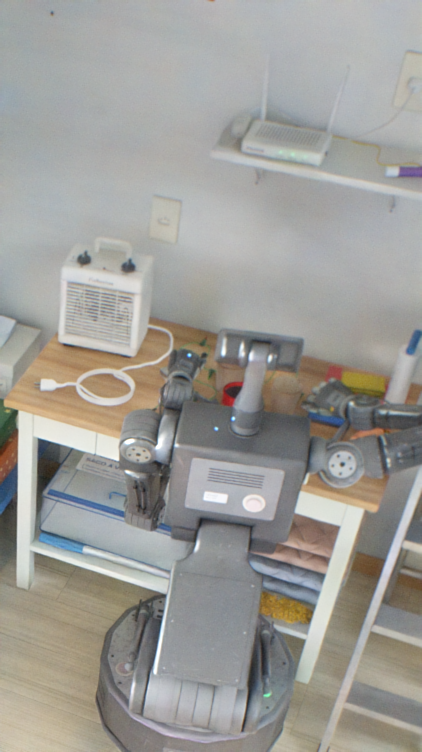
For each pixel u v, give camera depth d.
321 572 3.073
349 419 2.668
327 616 3.026
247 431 2.395
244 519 2.498
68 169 3.042
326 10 2.506
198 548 2.549
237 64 2.667
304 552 3.077
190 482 2.455
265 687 2.645
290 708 3.182
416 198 2.506
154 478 2.647
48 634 3.371
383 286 2.885
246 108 2.728
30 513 3.254
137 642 2.812
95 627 3.389
